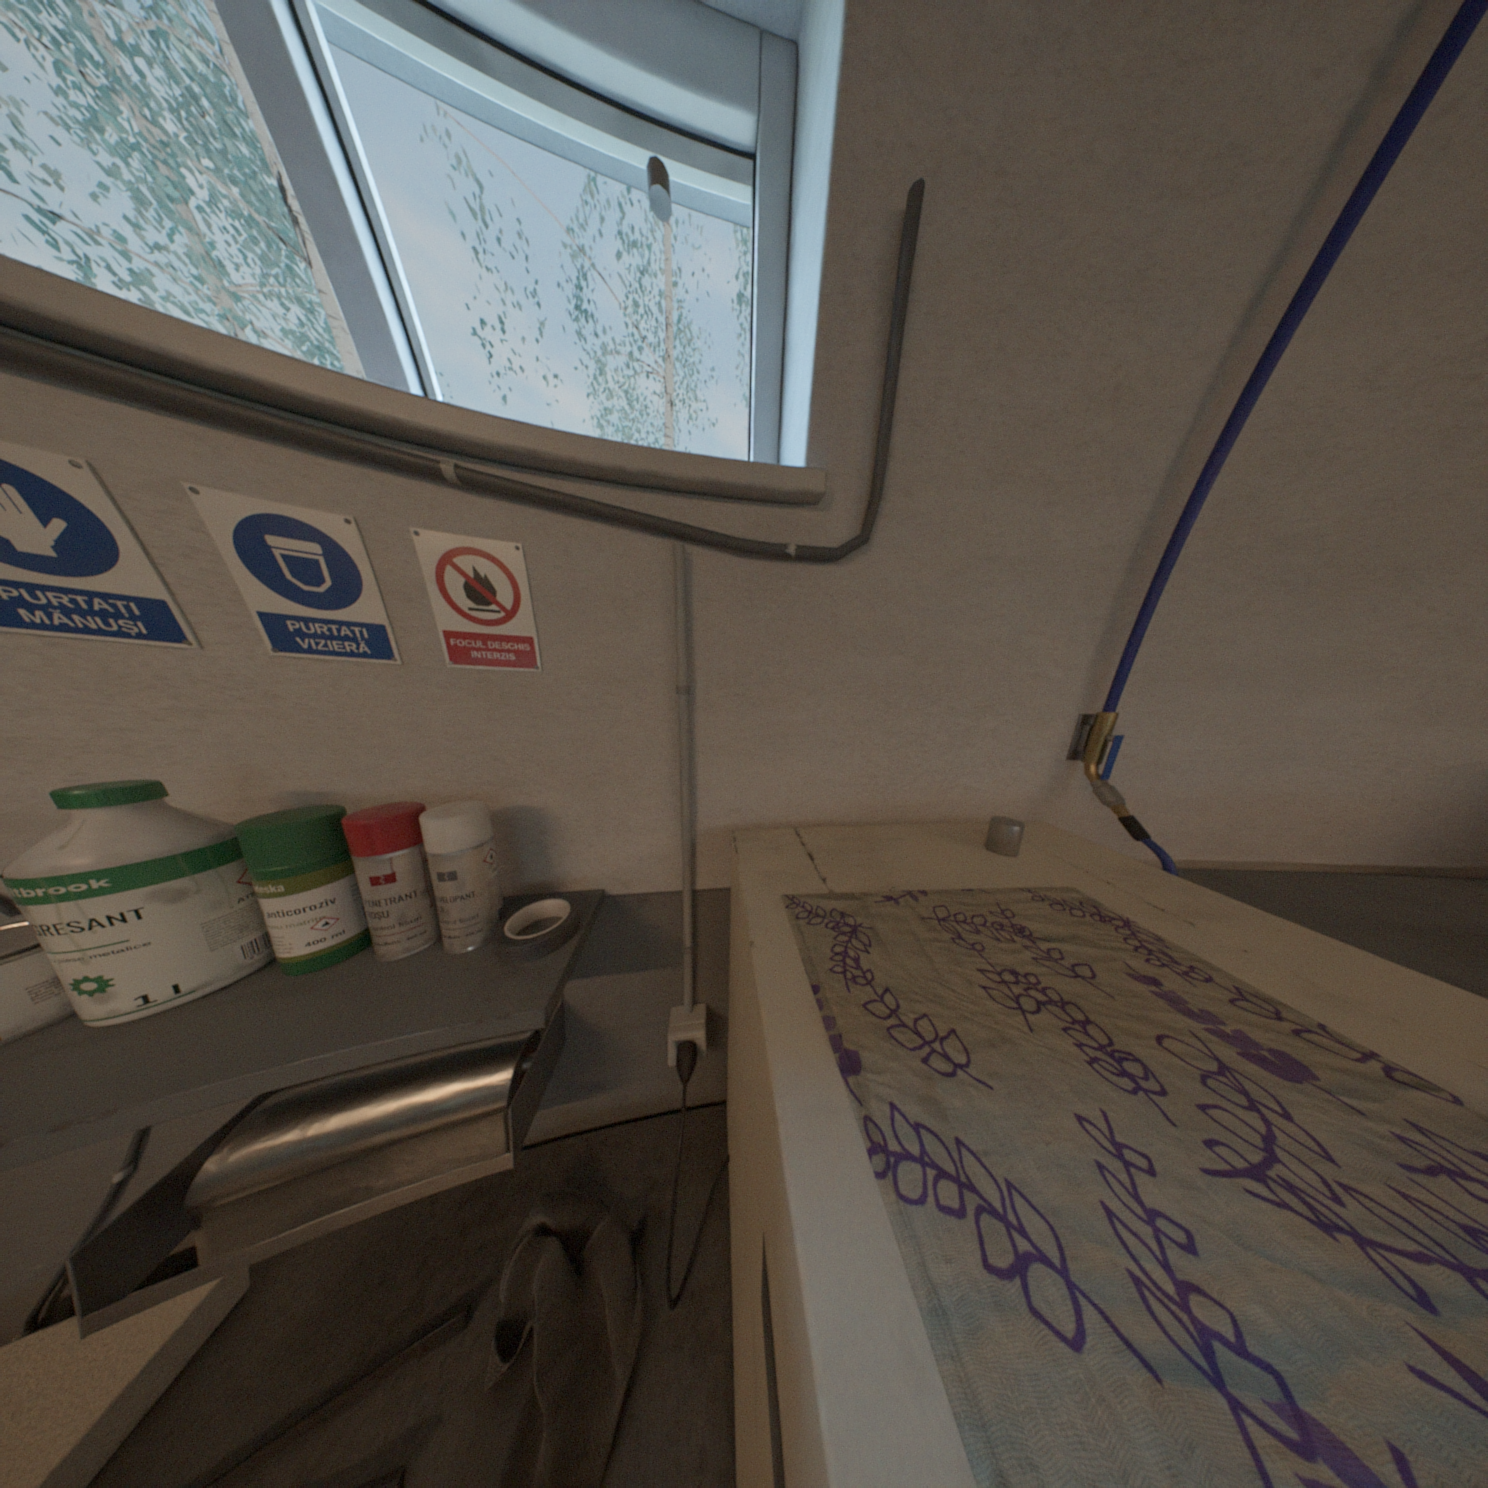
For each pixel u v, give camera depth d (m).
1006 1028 0.271
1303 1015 0.318
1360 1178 0.232
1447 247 0.551
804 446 0.495
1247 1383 0.170
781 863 0.476
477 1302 0.587
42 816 0.497
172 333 0.391
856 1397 0.152
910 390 0.493
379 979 0.454
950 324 0.484
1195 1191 0.211
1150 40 0.463
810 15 0.527
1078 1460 0.151
